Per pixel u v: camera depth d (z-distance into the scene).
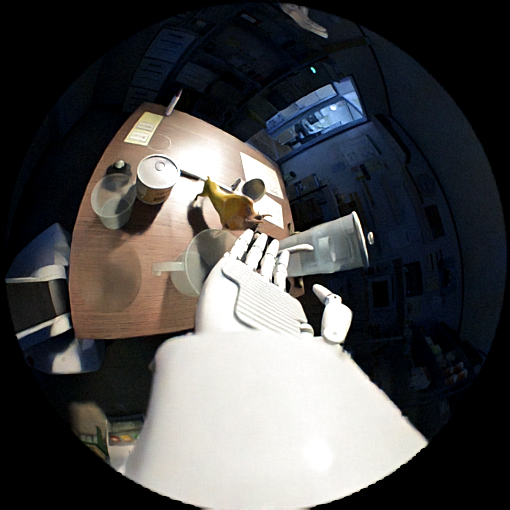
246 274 0.098
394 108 0.575
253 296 0.078
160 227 0.219
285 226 0.530
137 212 0.189
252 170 0.454
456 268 0.478
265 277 0.147
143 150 0.194
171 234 0.233
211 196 0.256
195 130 0.302
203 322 0.056
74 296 0.088
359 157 1.367
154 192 0.182
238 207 0.240
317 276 1.437
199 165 0.300
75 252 0.099
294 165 2.143
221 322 0.054
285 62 0.511
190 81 0.495
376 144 1.136
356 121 1.215
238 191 0.383
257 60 0.513
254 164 0.473
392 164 1.043
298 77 0.710
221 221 0.272
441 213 0.631
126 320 0.148
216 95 0.740
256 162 0.487
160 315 0.191
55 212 0.226
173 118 0.247
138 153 0.186
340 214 1.290
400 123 0.702
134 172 0.183
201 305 0.067
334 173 1.671
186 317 0.223
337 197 1.295
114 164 0.139
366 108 0.880
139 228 0.190
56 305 0.107
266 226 0.442
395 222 1.137
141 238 0.191
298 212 1.656
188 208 0.266
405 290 0.785
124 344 0.493
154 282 0.197
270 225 0.459
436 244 0.728
